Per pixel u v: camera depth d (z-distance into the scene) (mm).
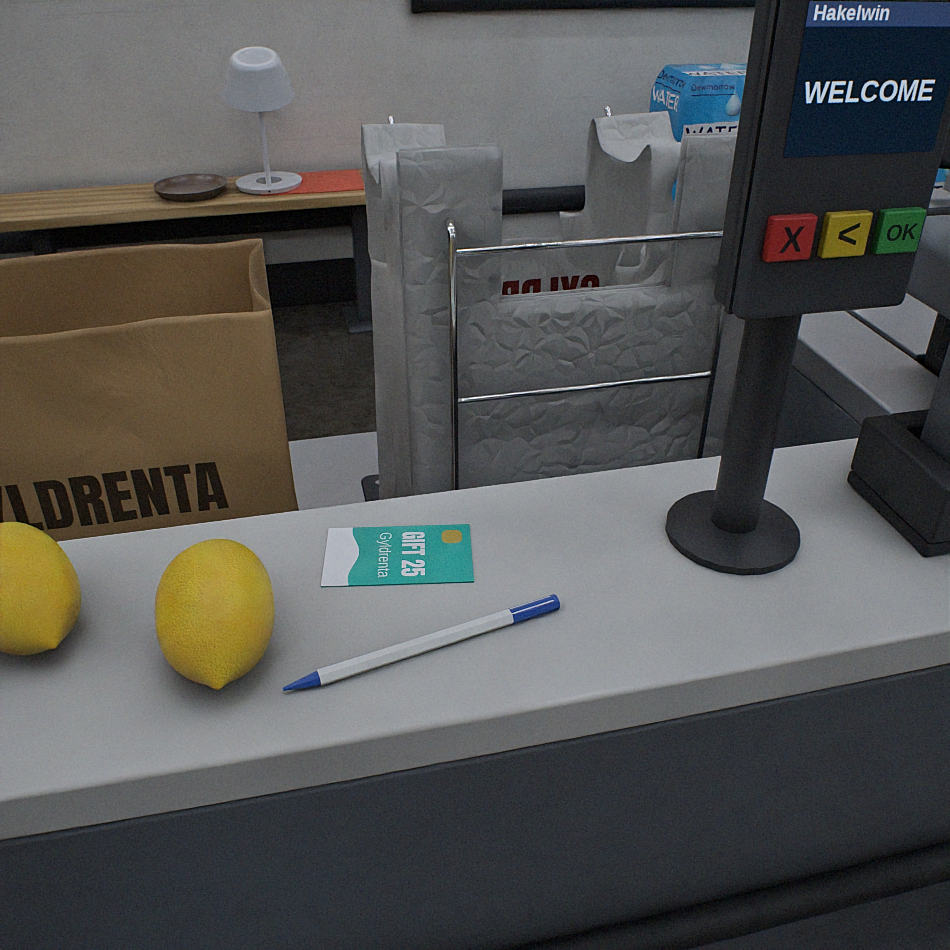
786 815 534
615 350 742
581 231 925
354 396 2444
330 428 2300
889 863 582
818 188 383
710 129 2543
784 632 469
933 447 535
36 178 2578
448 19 2606
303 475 1101
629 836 506
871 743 513
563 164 2923
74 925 438
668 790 490
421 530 542
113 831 407
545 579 506
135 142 2590
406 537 536
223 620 413
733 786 503
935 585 501
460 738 427
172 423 650
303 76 2600
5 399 612
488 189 644
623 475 595
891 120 373
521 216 2987
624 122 848
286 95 2407
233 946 478
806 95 359
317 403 2411
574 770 461
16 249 2647
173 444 658
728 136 665
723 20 2786
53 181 2594
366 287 2787
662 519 554
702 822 516
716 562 510
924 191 396
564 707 432
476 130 2800
